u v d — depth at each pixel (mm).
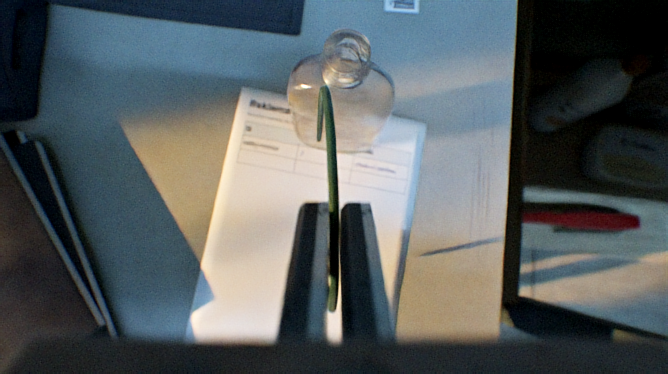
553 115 769
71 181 279
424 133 298
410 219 289
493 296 285
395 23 308
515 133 520
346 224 102
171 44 296
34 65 279
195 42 297
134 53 293
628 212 842
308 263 85
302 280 80
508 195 517
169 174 283
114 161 282
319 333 67
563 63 988
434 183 293
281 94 295
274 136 291
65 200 268
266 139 290
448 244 288
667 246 837
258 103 293
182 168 284
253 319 272
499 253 289
